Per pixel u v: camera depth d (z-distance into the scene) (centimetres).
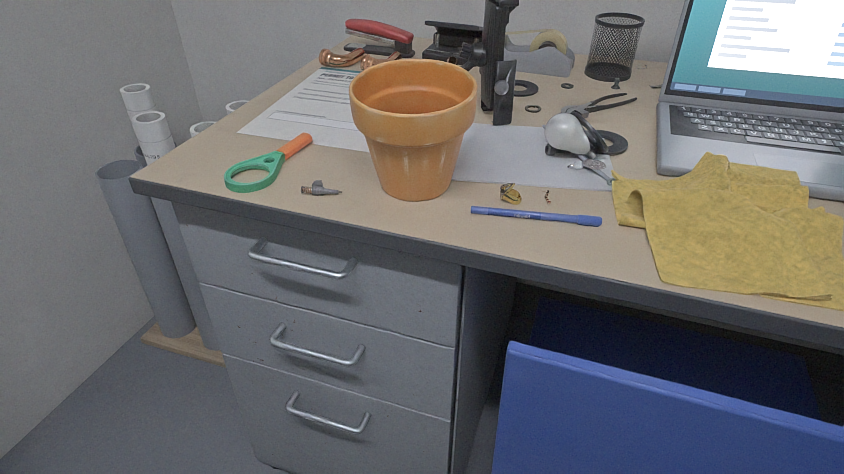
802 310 49.2
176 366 135.6
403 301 68.2
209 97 146.9
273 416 97.1
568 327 87.1
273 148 74.2
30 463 115.2
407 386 78.5
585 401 36.8
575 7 104.2
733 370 80.5
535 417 40.5
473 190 65.7
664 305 52.1
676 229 57.1
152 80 132.8
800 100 78.8
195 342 139.4
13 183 106.2
